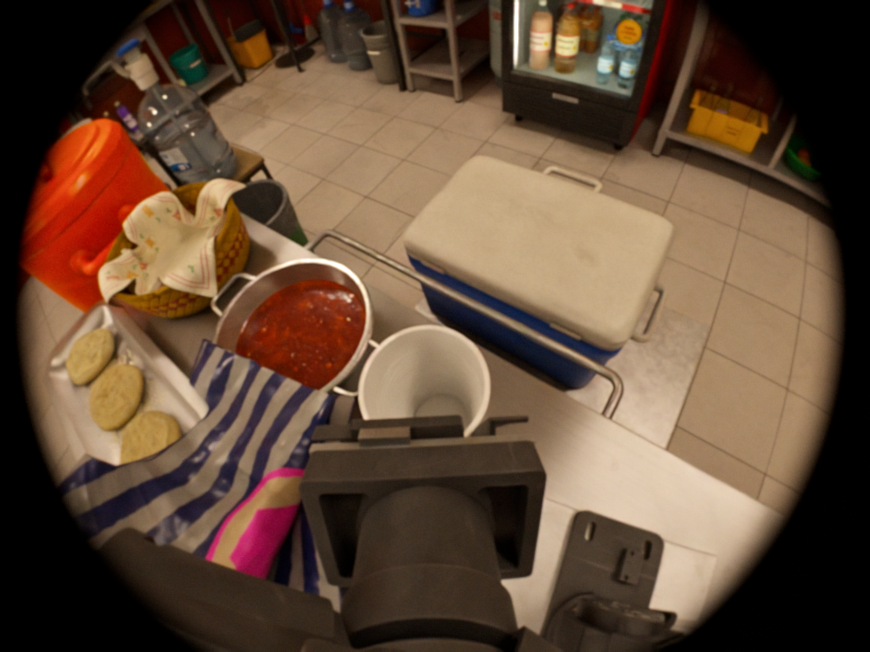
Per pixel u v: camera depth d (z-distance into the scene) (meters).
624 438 0.329
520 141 1.907
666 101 1.941
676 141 1.763
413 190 1.820
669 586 0.253
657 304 0.628
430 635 0.094
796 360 1.116
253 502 0.272
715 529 0.275
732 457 1.010
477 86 2.263
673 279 1.358
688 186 1.593
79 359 0.447
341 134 2.185
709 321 1.248
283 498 0.274
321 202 1.875
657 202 1.567
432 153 1.954
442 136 2.023
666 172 1.655
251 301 0.449
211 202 0.520
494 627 0.093
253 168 1.496
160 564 0.070
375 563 0.114
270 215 1.524
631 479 0.310
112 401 0.407
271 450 0.291
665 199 1.569
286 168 2.086
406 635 0.094
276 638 0.063
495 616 0.096
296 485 0.282
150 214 0.510
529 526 0.150
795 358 1.120
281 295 0.463
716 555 0.257
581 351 0.590
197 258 0.418
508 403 0.363
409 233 0.674
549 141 1.877
